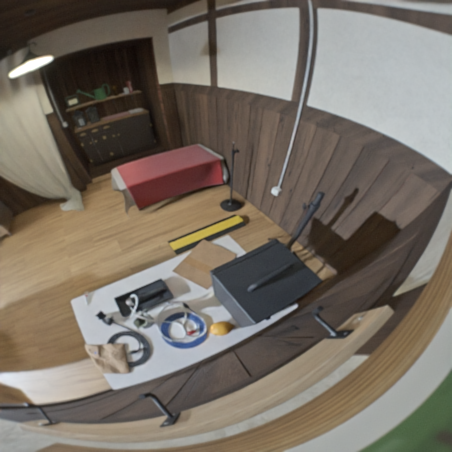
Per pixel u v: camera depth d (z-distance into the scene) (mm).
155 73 1949
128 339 741
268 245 644
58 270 1725
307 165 1334
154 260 1835
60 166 2082
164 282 923
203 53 1332
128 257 1856
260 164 1790
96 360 646
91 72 1921
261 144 1612
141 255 1873
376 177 931
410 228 682
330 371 137
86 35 923
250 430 58
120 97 2557
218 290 667
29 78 944
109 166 3090
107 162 3174
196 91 1867
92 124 2467
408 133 628
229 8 646
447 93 278
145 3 611
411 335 75
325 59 674
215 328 737
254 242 1964
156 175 1984
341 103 827
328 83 792
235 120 1687
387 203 949
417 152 644
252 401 127
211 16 831
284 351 332
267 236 2012
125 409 251
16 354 981
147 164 2164
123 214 2268
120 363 644
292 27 589
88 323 779
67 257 1841
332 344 183
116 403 335
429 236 327
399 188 839
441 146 509
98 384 984
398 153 740
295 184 1557
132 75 2312
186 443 68
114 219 2214
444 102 337
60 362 1066
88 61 1715
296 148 1326
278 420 62
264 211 2194
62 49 946
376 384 52
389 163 818
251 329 783
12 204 2165
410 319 95
